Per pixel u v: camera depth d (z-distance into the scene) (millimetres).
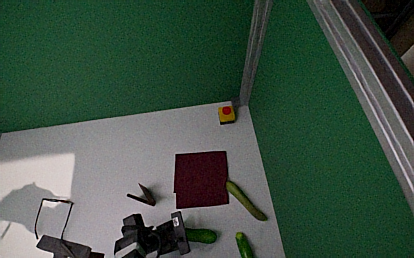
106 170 927
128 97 918
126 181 907
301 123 515
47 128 1014
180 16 614
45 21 555
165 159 949
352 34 258
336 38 288
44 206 860
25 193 881
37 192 884
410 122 205
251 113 1020
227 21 655
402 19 1075
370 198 315
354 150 339
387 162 276
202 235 761
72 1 523
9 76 700
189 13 610
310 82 447
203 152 955
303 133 512
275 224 834
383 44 251
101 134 1001
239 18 652
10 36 573
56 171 924
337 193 402
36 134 1000
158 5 573
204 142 984
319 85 415
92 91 844
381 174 289
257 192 888
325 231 465
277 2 548
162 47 706
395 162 219
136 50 699
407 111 211
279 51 585
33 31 574
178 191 888
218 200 872
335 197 410
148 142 984
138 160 947
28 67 681
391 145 222
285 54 549
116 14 576
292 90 539
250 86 921
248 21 667
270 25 621
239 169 930
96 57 696
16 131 1007
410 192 204
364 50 246
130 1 550
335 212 416
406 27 1089
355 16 276
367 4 1931
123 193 885
